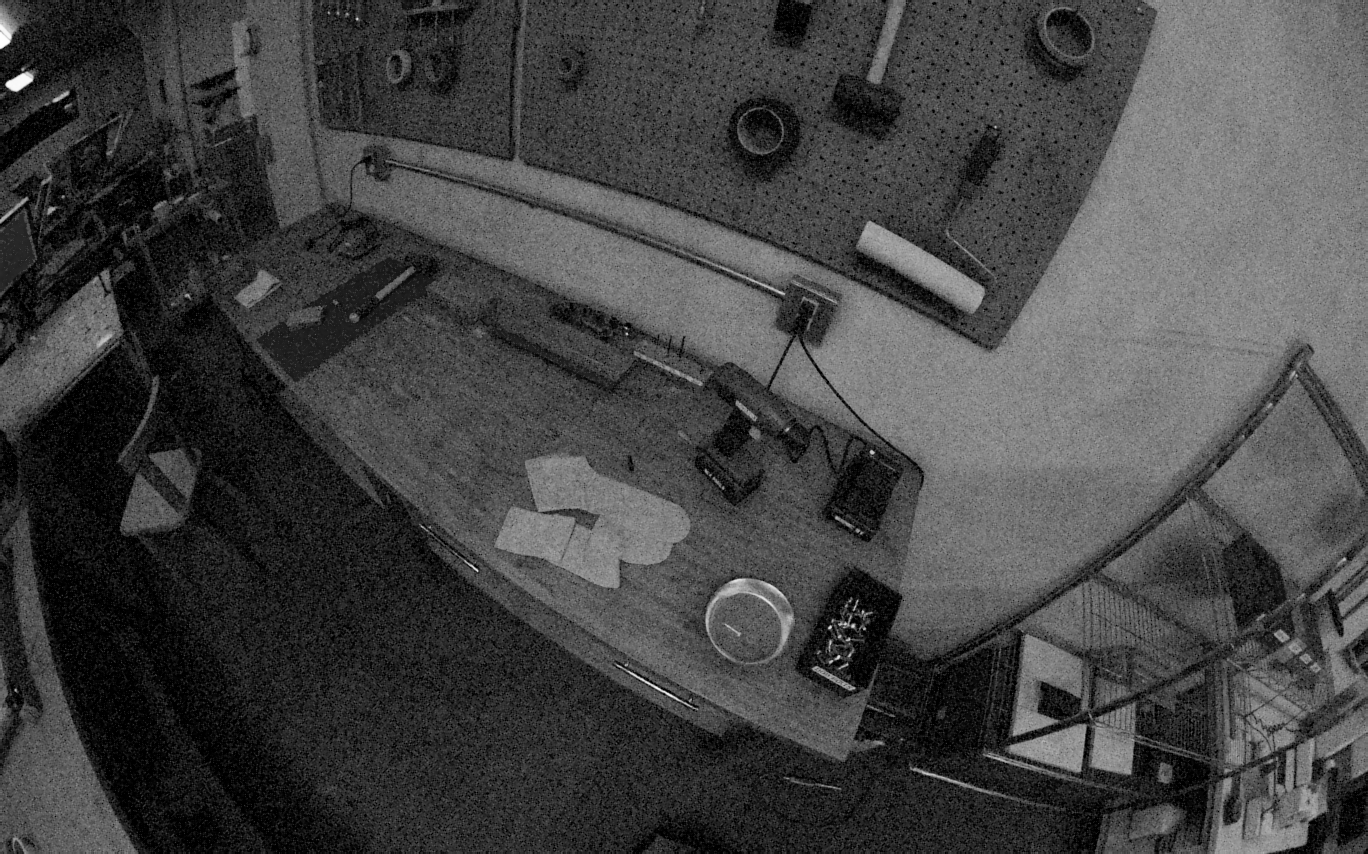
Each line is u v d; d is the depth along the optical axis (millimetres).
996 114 516
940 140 592
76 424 1337
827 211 770
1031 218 582
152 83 2084
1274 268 314
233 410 1781
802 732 603
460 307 1112
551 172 1024
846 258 808
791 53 615
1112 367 643
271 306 1064
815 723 614
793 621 700
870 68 541
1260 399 432
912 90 564
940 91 542
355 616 1341
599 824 1057
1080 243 570
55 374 824
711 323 1086
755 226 858
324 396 886
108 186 1911
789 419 726
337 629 1288
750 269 951
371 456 812
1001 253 647
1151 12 246
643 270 1085
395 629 1353
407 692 1218
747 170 793
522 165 1047
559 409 977
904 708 1069
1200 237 410
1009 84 474
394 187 1329
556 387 1019
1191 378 537
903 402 954
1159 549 743
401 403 914
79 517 724
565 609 694
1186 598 737
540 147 961
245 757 848
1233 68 198
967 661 1384
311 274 1192
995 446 889
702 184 853
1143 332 570
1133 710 886
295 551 1430
